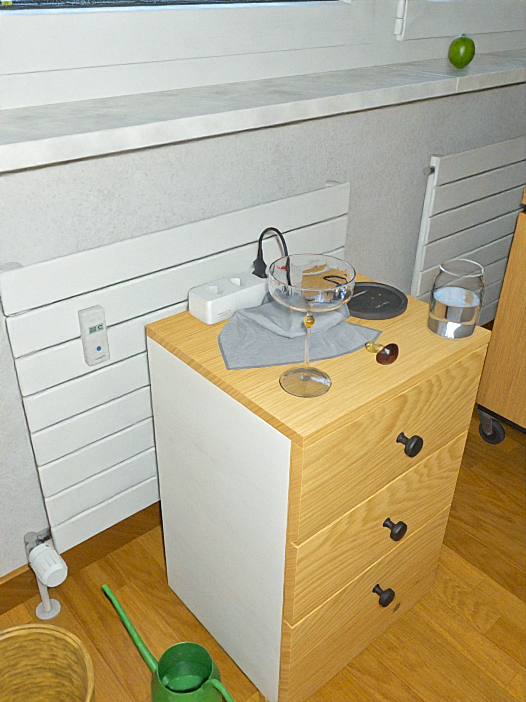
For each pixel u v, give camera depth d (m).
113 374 1.132
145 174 1.117
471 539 1.483
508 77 1.364
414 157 1.599
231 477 0.927
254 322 0.988
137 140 0.853
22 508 1.235
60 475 1.146
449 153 1.691
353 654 1.146
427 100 1.543
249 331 0.965
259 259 1.025
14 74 0.912
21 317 0.972
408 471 0.988
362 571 1.025
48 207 1.025
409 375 0.872
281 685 1.034
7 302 0.947
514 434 1.819
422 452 0.992
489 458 1.728
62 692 1.068
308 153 1.354
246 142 1.234
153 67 1.046
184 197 1.191
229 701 0.980
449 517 1.541
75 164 1.026
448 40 1.504
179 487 1.084
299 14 1.170
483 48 1.605
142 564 1.406
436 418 0.975
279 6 1.136
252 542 0.943
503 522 1.530
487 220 1.966
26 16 0.874
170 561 1.234
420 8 1.371
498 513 1.555
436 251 1.672
